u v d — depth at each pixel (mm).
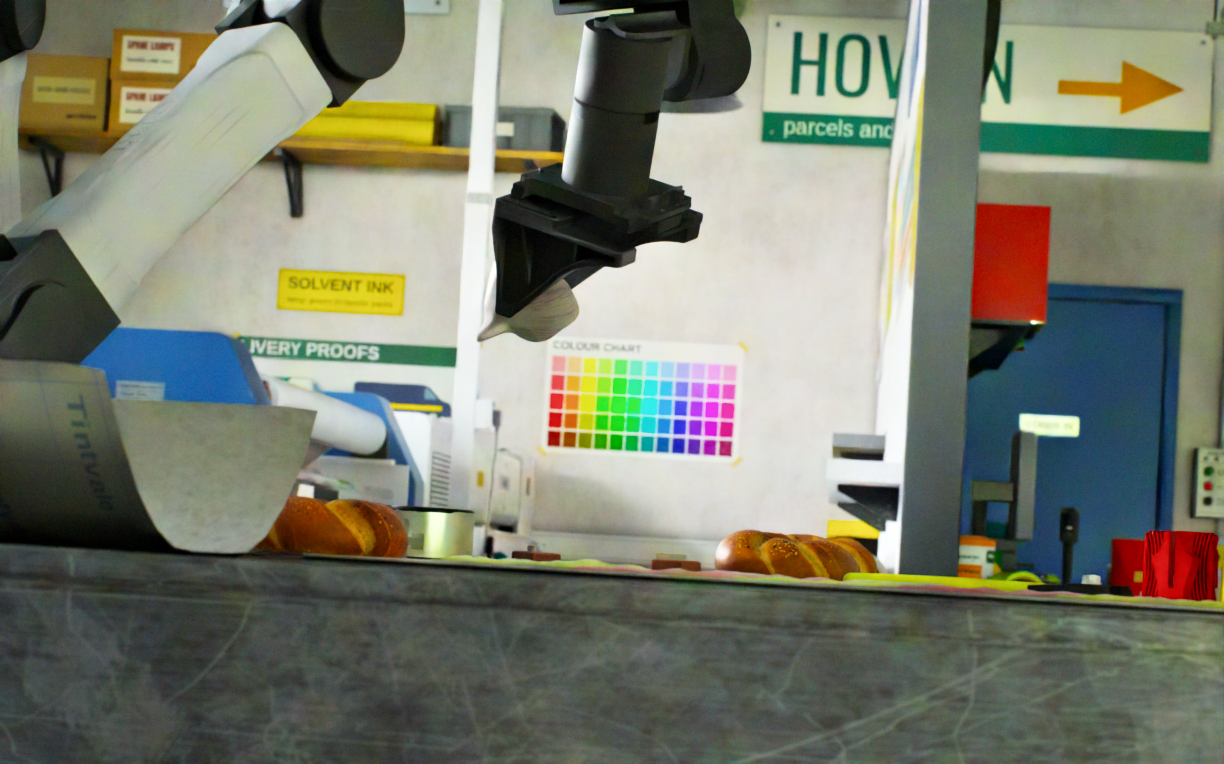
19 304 1355
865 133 10208
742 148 10259
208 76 1470
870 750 955
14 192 1850
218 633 978
